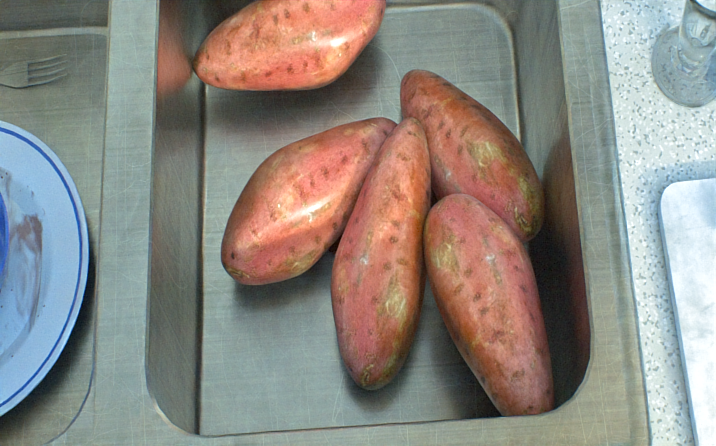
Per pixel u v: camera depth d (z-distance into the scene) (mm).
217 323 1149
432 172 1146
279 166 1106
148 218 985
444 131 1135
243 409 1119
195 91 1199
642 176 994
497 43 1253
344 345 1087
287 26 1169
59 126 1227
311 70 1184
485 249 1043
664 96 1020
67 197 1175
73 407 1122
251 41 1169
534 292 1043
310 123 1224
